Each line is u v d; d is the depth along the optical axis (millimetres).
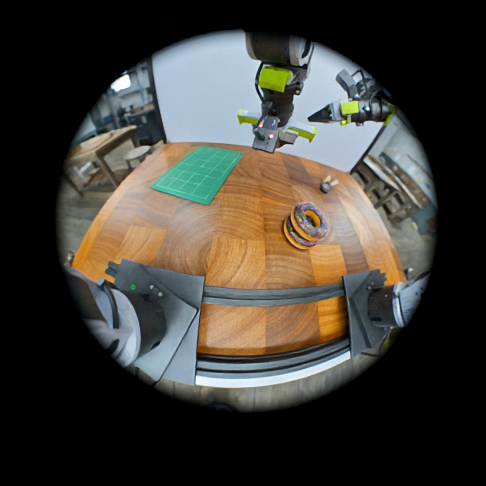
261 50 64
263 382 107
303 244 246
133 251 205
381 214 1971
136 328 65
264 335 161
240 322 171
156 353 87
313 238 229
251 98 370
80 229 839
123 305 72
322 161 599
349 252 281
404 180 2506
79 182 1295
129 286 130
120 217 243
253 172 423
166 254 219
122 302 73
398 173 2739
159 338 93
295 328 170
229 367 106
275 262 244
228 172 399
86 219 940
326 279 231
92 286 57
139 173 355
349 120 166
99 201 1145
